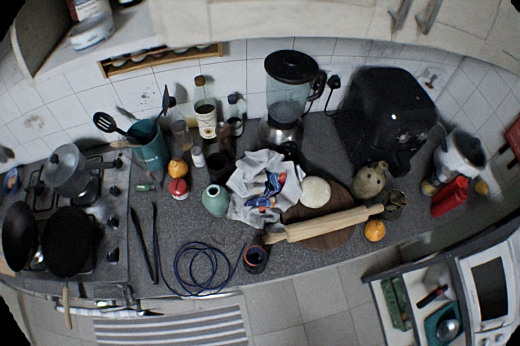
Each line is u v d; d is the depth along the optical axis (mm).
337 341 1276
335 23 339
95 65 569
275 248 710
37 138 695
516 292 372
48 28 283
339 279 1497
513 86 588
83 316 1178
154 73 669
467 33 365
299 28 339
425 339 862
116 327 1191
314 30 346
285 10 307
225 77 758
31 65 256
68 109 658
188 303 1357
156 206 750
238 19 306
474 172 727
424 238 1348
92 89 634
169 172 773
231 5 284
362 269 1536
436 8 277
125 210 726
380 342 1260
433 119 641
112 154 834
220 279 650
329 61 785
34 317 1003
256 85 819
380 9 320
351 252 713
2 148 621
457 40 385
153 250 657
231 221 745
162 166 818
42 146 742
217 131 728
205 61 685
